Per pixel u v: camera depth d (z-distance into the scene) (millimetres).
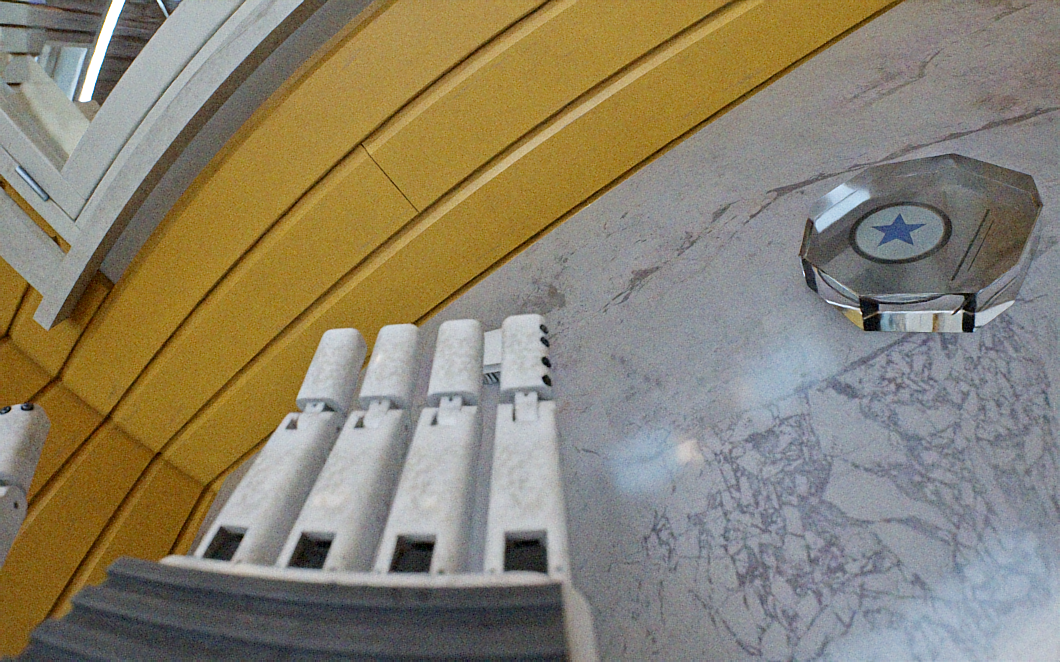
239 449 728
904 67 312
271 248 557
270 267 571
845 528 127
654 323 277
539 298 403
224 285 577
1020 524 90
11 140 397
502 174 566
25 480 69
